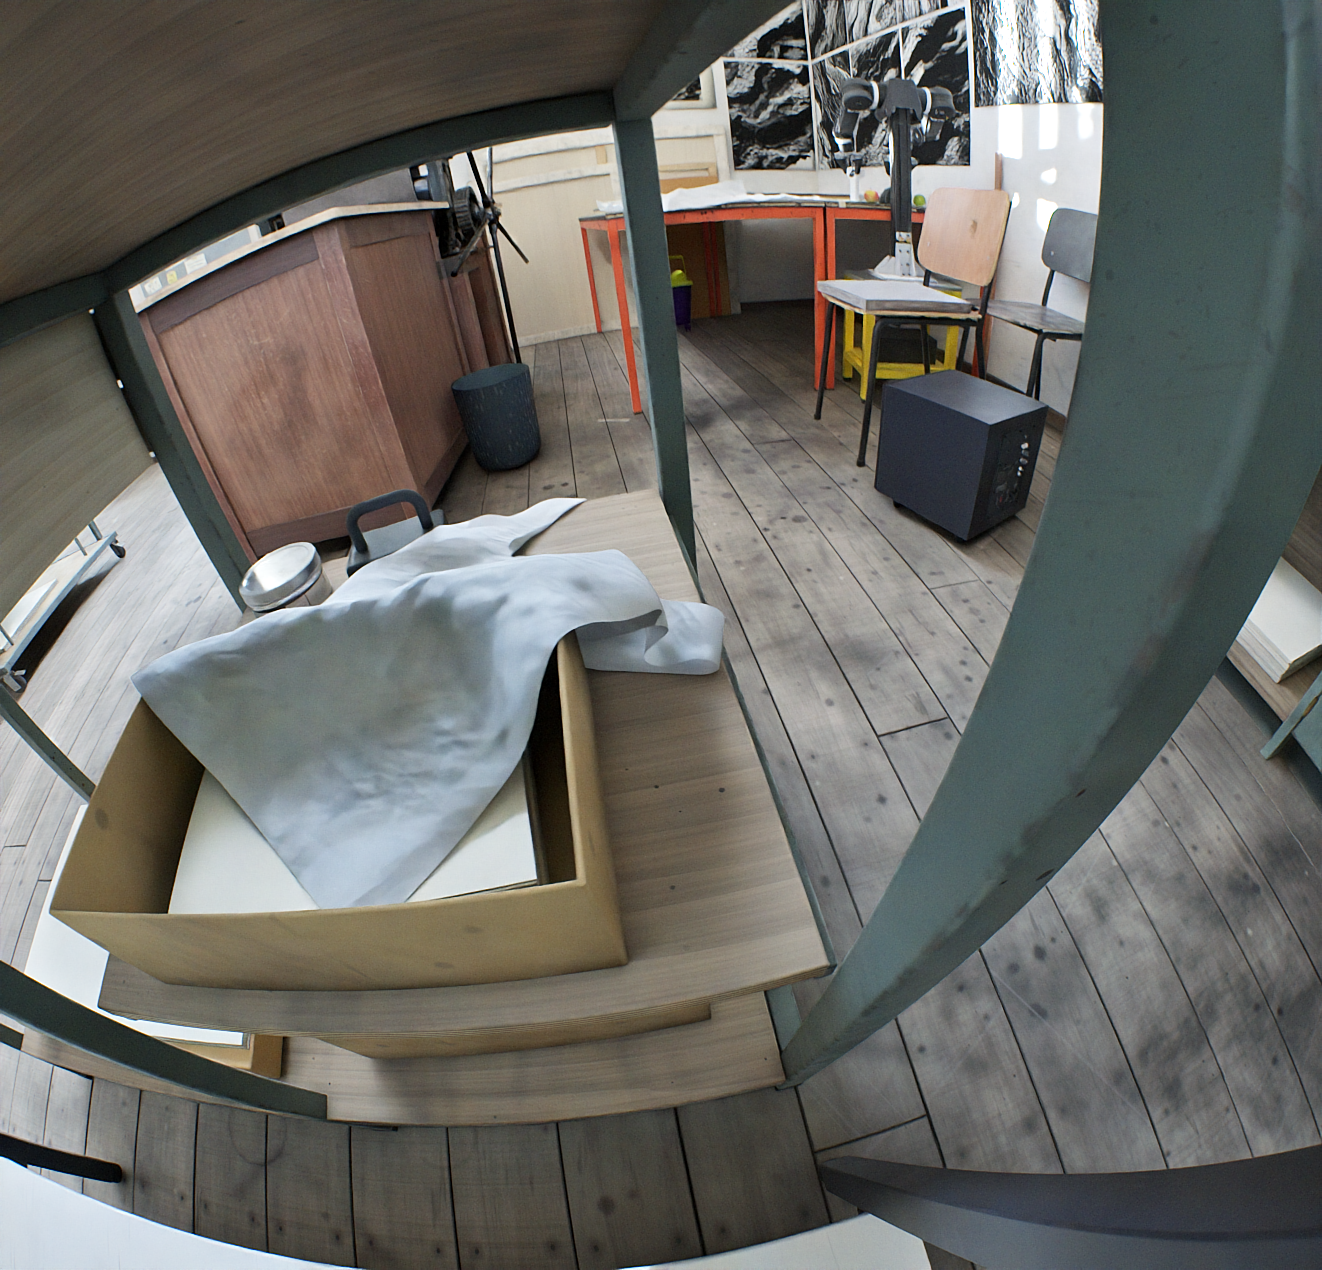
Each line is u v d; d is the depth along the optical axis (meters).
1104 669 0.068
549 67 0.231
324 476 1.368
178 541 1.947
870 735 0.900
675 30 0.151
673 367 0.483
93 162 0.111
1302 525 0.835
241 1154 0.465
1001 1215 0.119
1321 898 0.478
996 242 1.107
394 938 0.200
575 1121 0.534
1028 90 1.111
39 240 0.146
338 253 0.970
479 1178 0.480
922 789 0.812
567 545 0.528
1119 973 0.540
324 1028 0.231
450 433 1.719
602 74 0.263
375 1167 0.481
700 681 0.385
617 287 1.708
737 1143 0.499
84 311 0.292
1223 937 0.515
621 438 1.883
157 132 0.123
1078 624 0.072
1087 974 0.554
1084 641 0.071
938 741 0.871
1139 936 0.566
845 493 1.470
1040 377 1.682
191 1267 0.218
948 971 0.173
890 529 1.322
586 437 1.929
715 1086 0.435
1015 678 0.091
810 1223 0.415
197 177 0.210
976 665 0.977
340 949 0.205
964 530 1.186
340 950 0.206
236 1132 0.488
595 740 0.350
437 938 0.203
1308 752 0.585
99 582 1.853
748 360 2.467
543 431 2.031
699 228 2.930
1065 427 0.065
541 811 0.321
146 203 0.203
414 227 1.364
